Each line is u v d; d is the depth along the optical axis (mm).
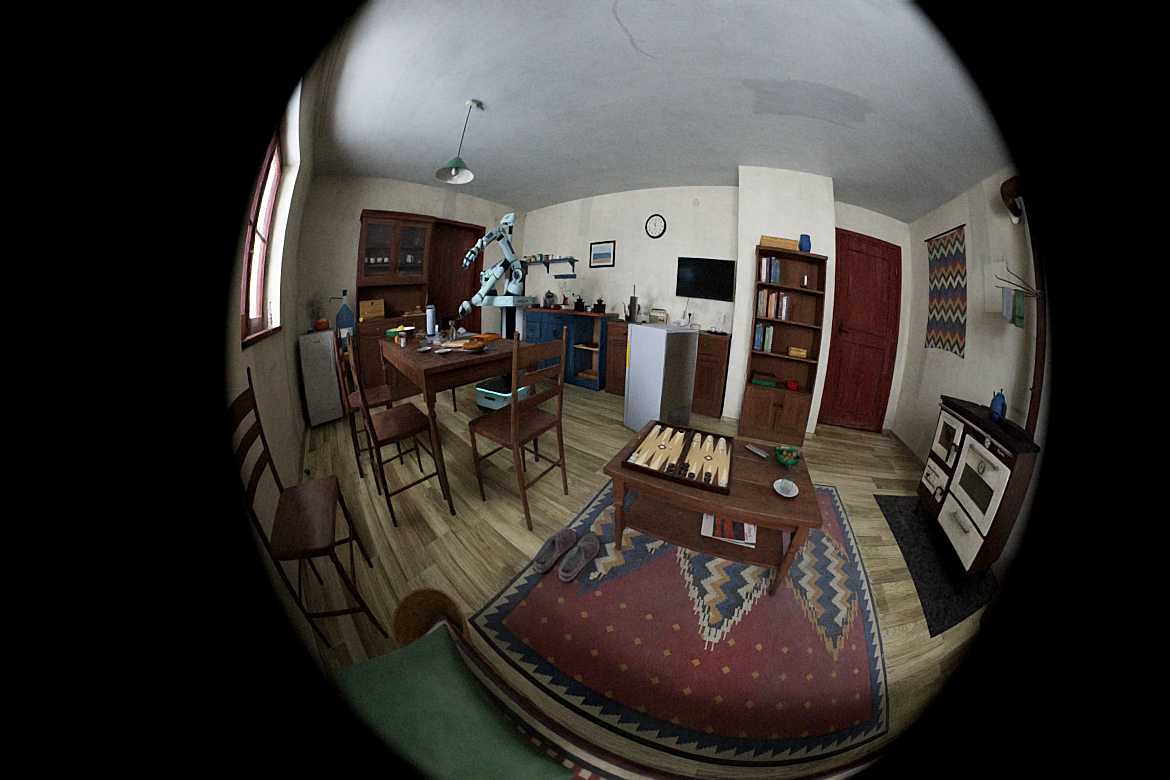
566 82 1272
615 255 3578
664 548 1151
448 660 197
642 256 3416
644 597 879
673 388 2213
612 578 962
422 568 707
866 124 930
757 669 520
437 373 1003
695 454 1147
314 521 235
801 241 1994
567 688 474
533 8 584
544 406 2753
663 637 703
